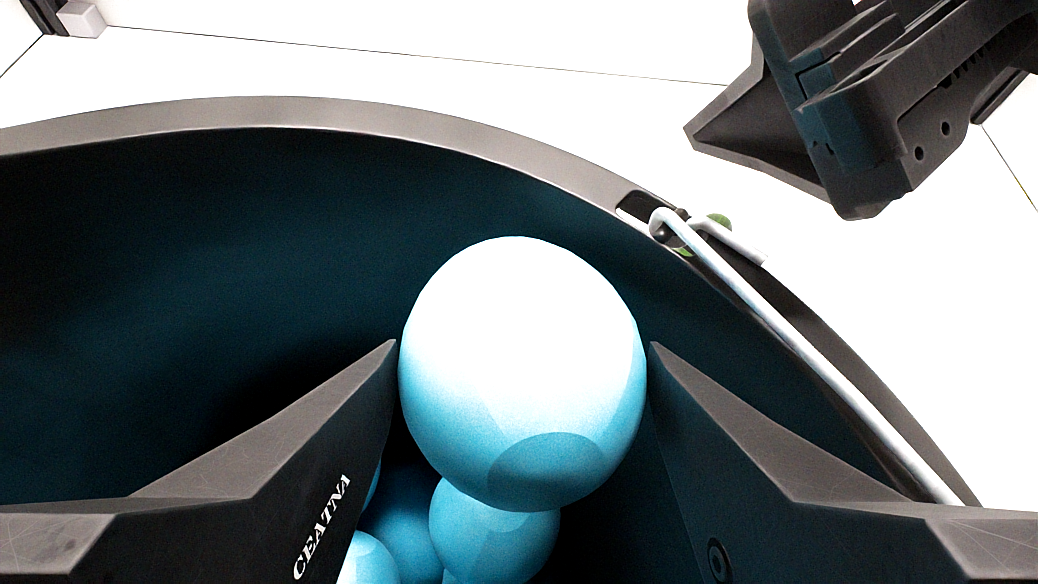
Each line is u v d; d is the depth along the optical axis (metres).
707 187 0.539
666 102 0.613
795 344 0.123
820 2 0.124
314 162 0.167
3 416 0.180
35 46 0.588
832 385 0.119
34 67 0.568
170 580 0.057
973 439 0.406
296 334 0.228
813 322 0.133
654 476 0.191
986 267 0.506
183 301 0.196
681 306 0.148
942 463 0.115
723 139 0.188
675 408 0.106
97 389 0.200
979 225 0.537
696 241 0.137
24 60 0.573
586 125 0.580
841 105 0.104
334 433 0.092
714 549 0.092
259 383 0.244
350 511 0.101
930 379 0.433
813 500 0.071
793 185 0.157
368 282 0.207
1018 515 0.054
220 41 0.617
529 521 0.214
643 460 0.194
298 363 0.242
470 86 0.604
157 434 0.231
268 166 0.167
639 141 0.571
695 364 0.154
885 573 0.055
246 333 0.219
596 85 0.622
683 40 0.596
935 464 0.114
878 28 0.119
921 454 0.115
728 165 0.560
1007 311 0.478
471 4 0.575
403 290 0.209
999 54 0.129
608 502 0.228
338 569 0.098
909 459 0.110
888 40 0.121
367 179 0.171
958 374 0.437
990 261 0.510
